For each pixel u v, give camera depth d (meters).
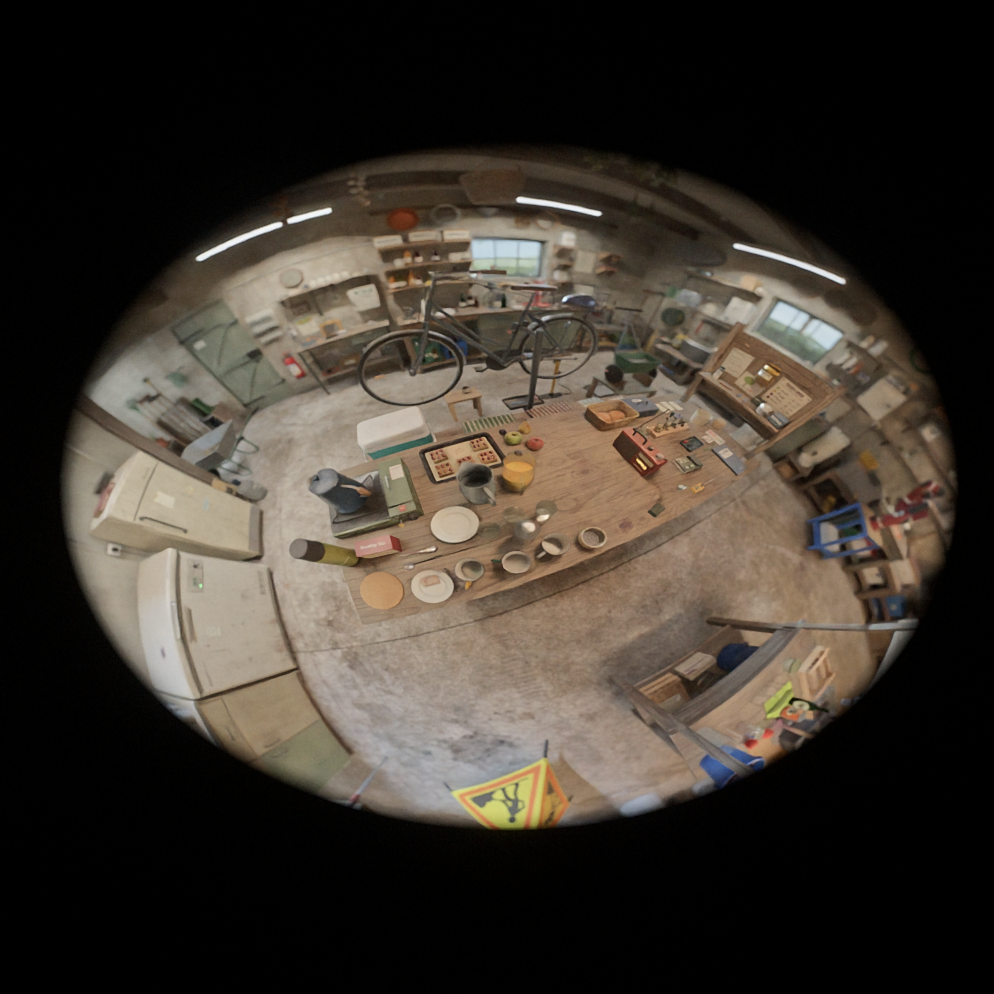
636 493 0.845
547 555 0.717
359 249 1.037
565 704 0.849
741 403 0.785
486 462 0.890
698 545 1.435
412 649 1.057
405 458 0.923
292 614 1.084
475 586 0.659
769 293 0.986
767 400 0.735
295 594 1.174
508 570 0.650
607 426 0.972
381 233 0.933
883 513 0.686
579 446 0.968
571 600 1.262
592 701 0.850
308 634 1.020
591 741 0.638
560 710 0.822
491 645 1.100
